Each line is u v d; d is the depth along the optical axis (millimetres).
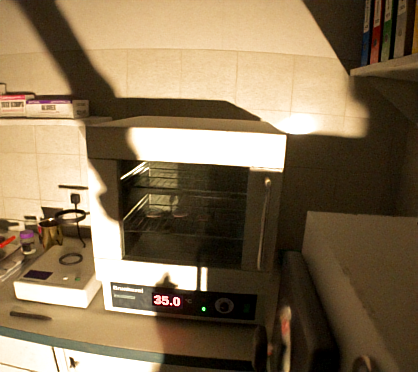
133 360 791
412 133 1126
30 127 1251
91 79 1183
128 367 799
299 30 1089
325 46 1098
